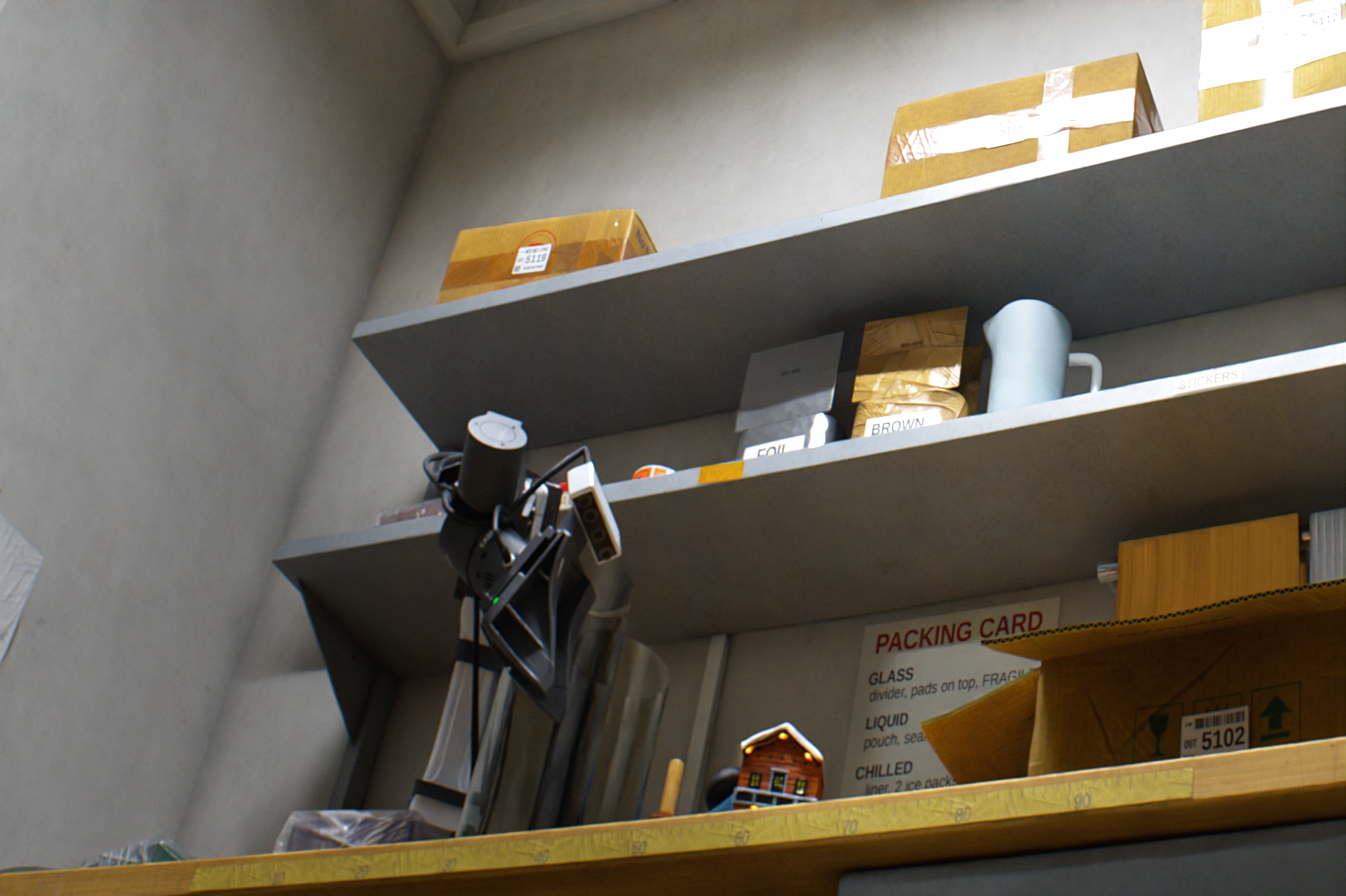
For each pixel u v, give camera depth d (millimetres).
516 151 3312
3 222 2490
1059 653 1481
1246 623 1437
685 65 3270
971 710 1520
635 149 3179
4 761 2353
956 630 2321
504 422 1660
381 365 2724
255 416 2911
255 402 2916
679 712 2412
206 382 2819
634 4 3414
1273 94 2309
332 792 2497
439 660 2580
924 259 2460
